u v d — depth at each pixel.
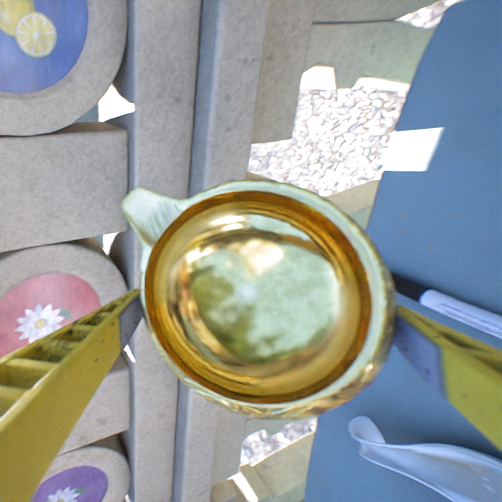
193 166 0.311
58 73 0.264
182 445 0.427
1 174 0.269
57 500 0.428
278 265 0.143
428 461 0.335
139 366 0.376
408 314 0.116
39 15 0.247
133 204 0.148
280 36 0.320
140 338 0.363
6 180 0.272
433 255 0.307
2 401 0.080
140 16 0.254
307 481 0.490
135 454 0.426
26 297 0.319
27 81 0.258
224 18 0.253
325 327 0.127
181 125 0.295
